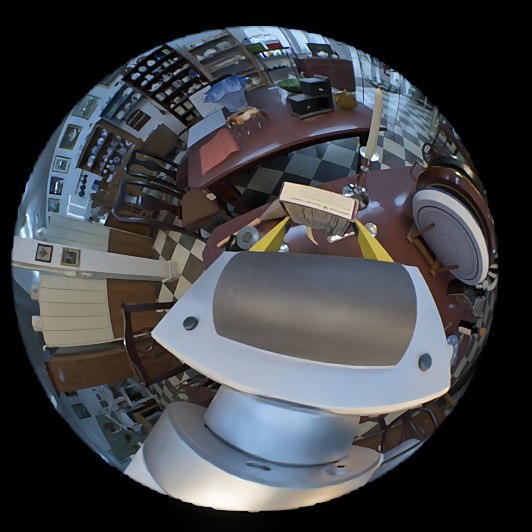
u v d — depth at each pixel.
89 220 2.504
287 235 0.472
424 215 0.193
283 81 0.446
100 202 2.088
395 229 0.329
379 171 0.345
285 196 0.151
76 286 0.805
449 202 0.079
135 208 1.589
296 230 0.461
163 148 1.896
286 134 0.501
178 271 1.707
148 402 1.926
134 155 0.830
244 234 0.295
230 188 0.857
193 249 1.645
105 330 1.028
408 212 0.303
